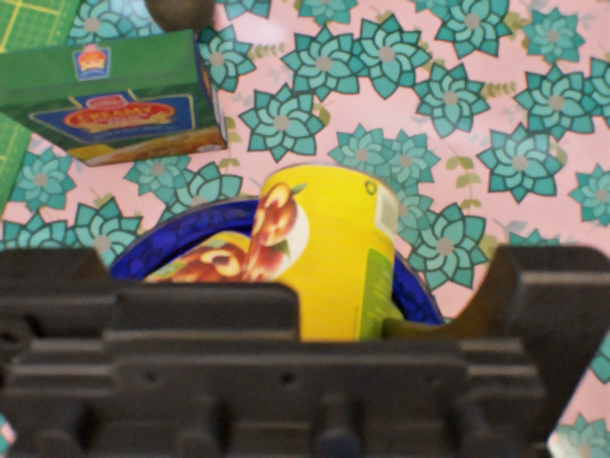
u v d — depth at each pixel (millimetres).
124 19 420
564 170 406
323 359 59
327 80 414
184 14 361
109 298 69
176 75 275
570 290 75
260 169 400
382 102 412
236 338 64
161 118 318
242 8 424
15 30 413
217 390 63
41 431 60
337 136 407
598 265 75
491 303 85
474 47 422
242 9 424
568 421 373
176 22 364
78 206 392
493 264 83
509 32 425
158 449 64
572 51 424
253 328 65
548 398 92
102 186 395
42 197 393
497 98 415
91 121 307
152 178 397
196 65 277
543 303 76
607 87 419
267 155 403
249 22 422
